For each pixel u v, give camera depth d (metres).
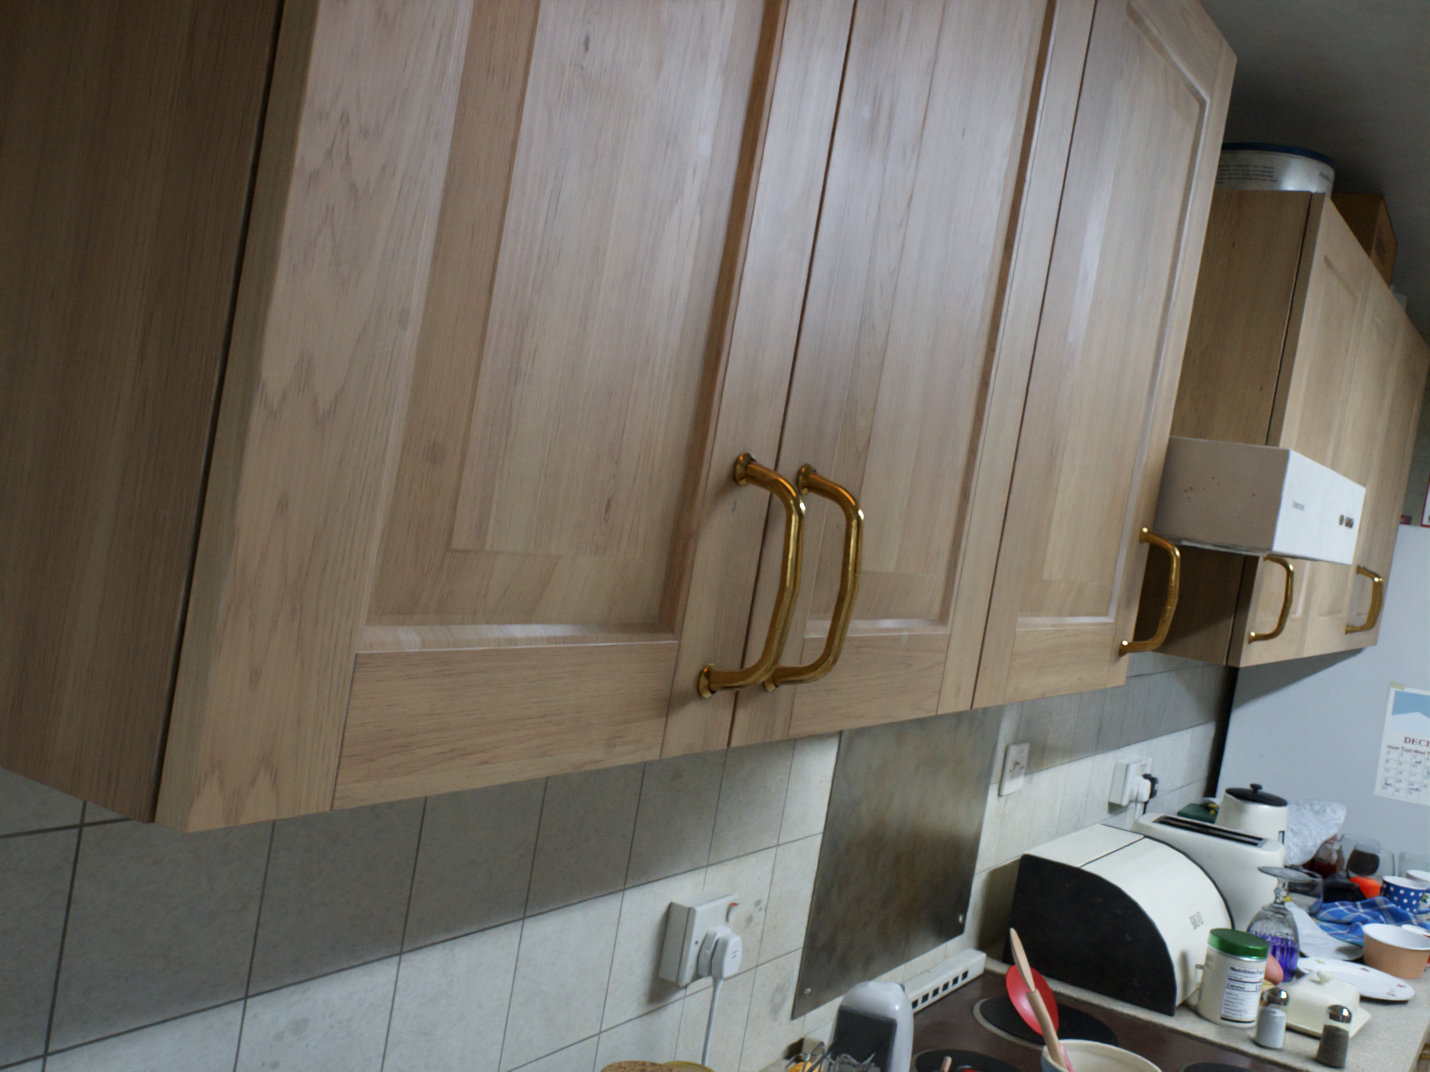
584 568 0.697
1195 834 2.521
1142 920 2.106
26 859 0.830
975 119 0.989
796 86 0.784
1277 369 2.018
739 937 1.461
